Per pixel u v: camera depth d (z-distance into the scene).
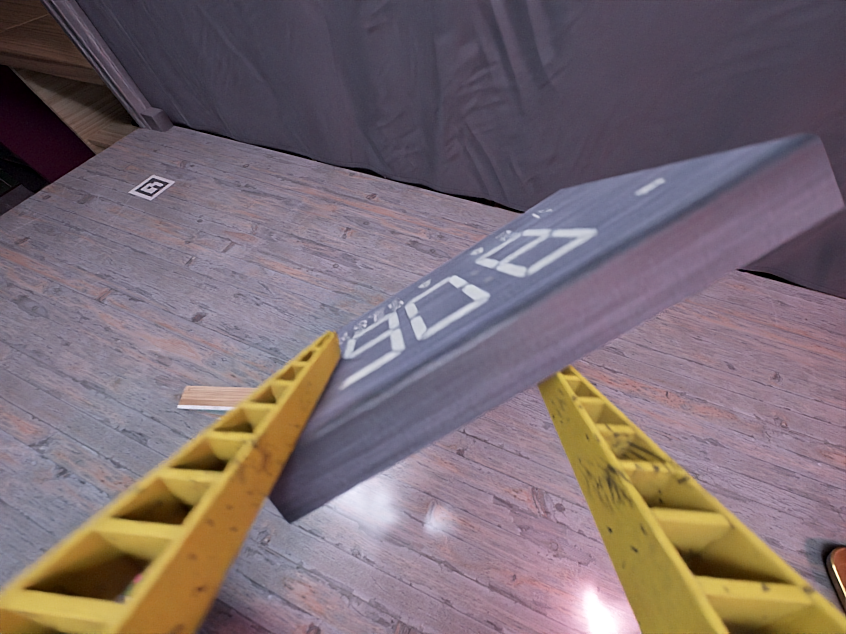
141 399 0.372
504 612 0.274
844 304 0.443
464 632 0.267
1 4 0.947
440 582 0.285
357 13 0.386
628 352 0.404
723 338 0.415
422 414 0.077
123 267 0.479
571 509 0.314
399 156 0.542
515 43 0.358
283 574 0.288
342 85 0.481
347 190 0.574
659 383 0.382
